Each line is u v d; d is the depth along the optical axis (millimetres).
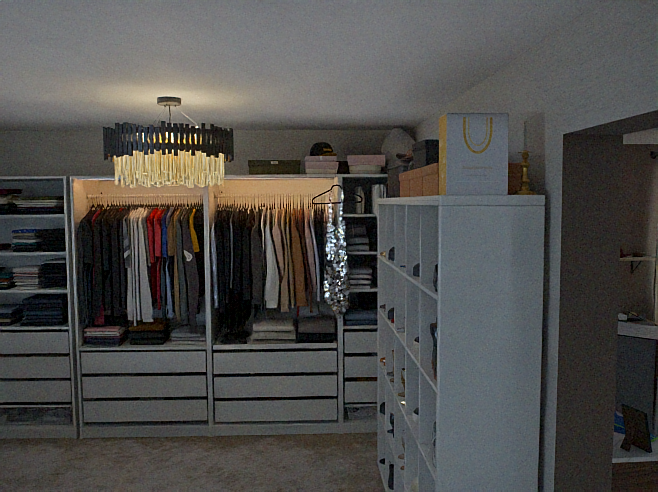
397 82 3024
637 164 5141
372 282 4776
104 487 3720
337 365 4620
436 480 2223
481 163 2141
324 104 3698
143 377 4501
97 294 4429
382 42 2260
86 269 4449
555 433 2138
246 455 4206
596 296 2107
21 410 4602
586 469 2153
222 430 4561
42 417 4713
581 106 1917
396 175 3289
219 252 4476
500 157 2144
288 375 4666
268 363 4538
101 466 4022
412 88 3187
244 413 4557
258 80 2954
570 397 2130
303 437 4529
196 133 3162
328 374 4771
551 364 2173
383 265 3936
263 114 4101
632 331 4140
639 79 1578
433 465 2364
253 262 4512
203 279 4908
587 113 1877
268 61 2556
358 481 3803
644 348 3965
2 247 4587
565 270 2095
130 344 4549
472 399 2193
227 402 4545
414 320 2899
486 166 2143
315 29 2084
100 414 4505
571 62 1983
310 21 1991
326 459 4136
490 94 2854
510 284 2168
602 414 2140
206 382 4537
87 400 4616
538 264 2168
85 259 4420
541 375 2266
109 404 4503
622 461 2450
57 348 4454
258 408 4559
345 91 3266
